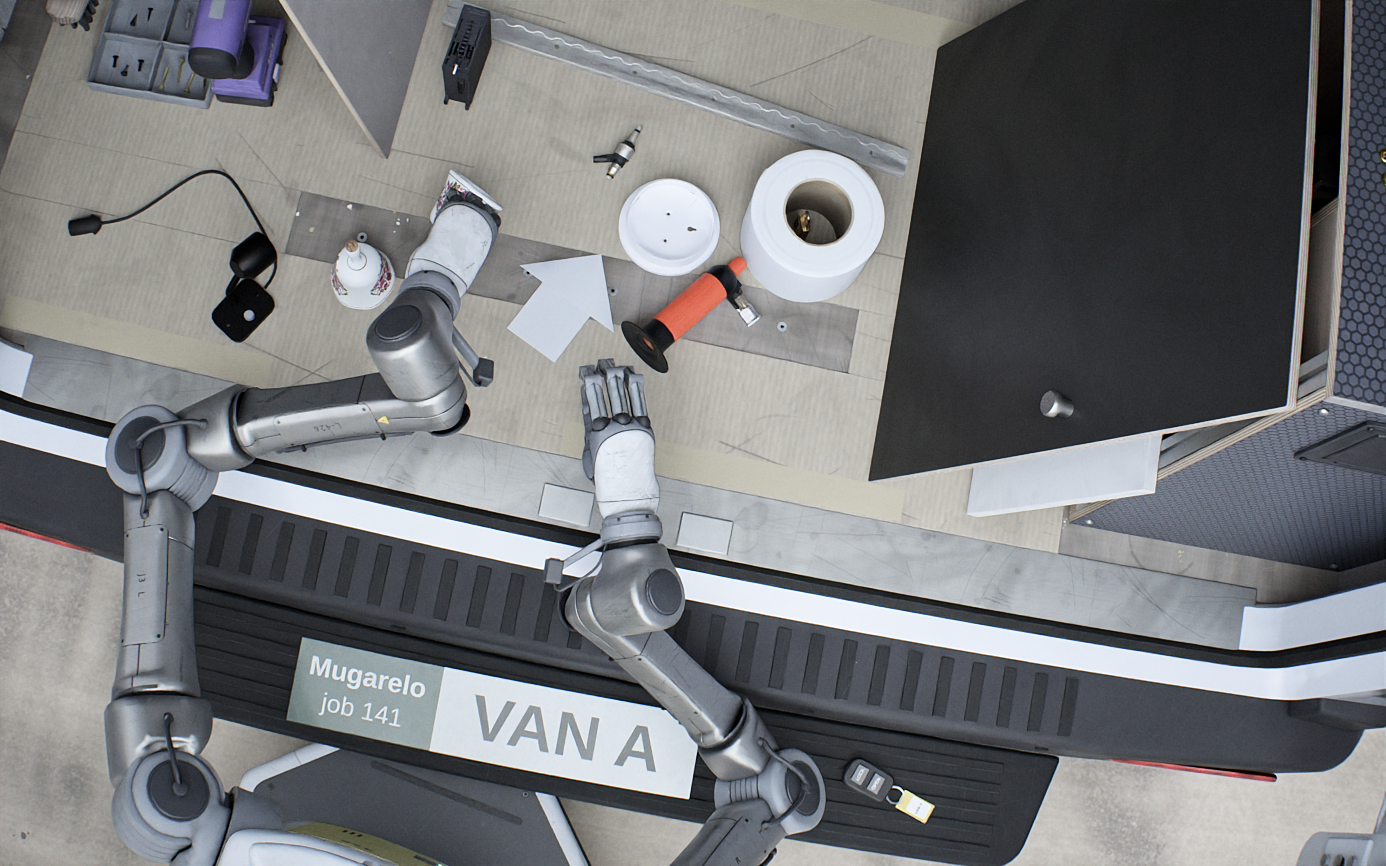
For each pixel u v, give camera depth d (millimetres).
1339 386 1252
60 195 1853
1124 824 2435
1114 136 1652
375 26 1798
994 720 1911
